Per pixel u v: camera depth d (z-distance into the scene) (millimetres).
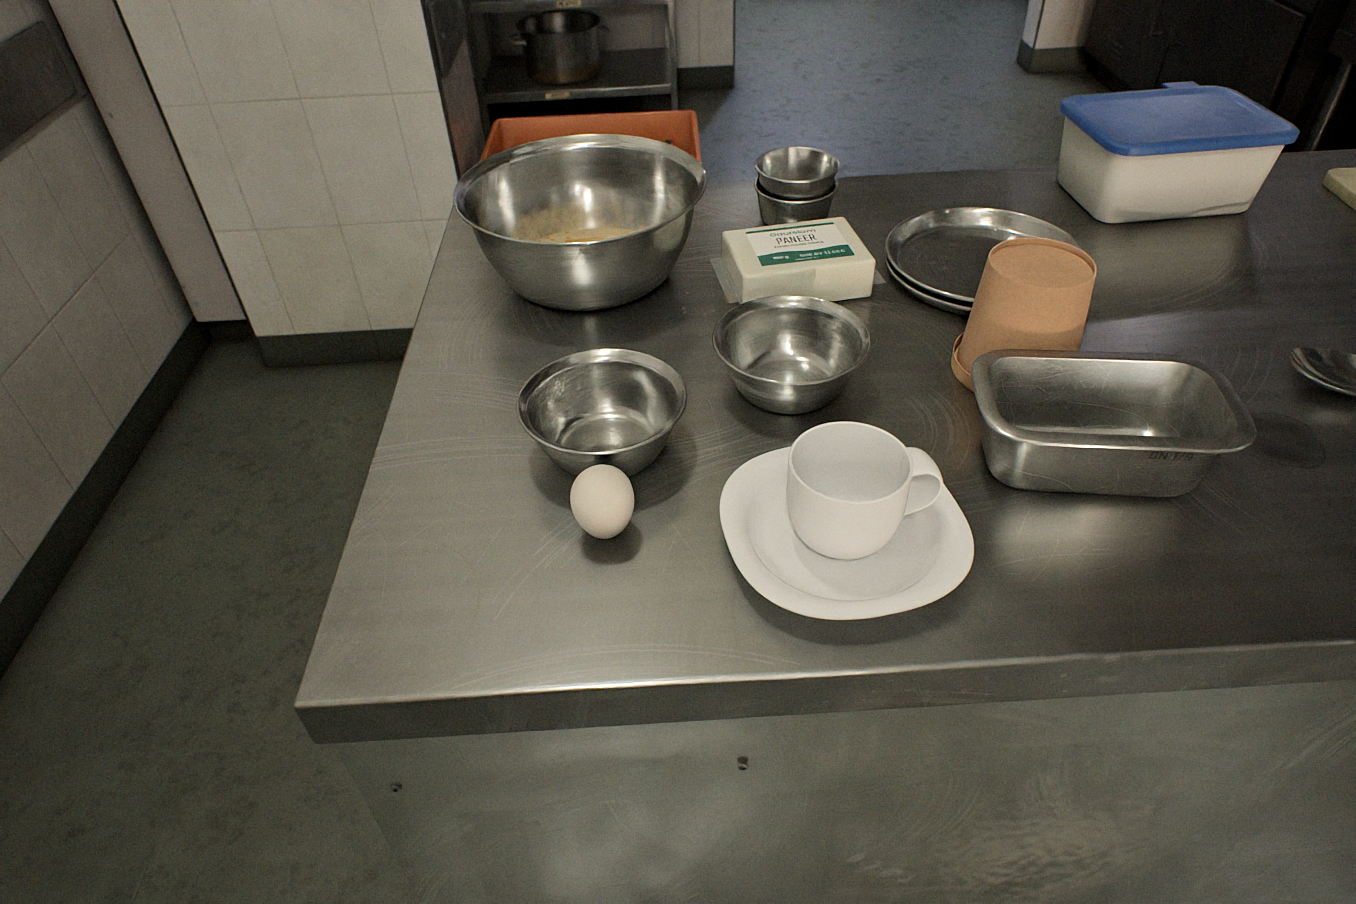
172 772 1480
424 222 2119
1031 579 567
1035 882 755
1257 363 731
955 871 732
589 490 569
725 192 1013
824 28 4475
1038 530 599
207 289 2303
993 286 669
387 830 636
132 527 1927
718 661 528
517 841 662
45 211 1830
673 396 661
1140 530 596
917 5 4723
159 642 1687
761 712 543
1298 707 587
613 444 682
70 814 1430
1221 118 899
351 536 619
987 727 585
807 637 539
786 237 838
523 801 624
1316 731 610
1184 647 524
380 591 580
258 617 1724
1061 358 638
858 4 4779
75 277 1913
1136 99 946
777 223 929
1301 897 805
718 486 643
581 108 3748
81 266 1935
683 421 701
